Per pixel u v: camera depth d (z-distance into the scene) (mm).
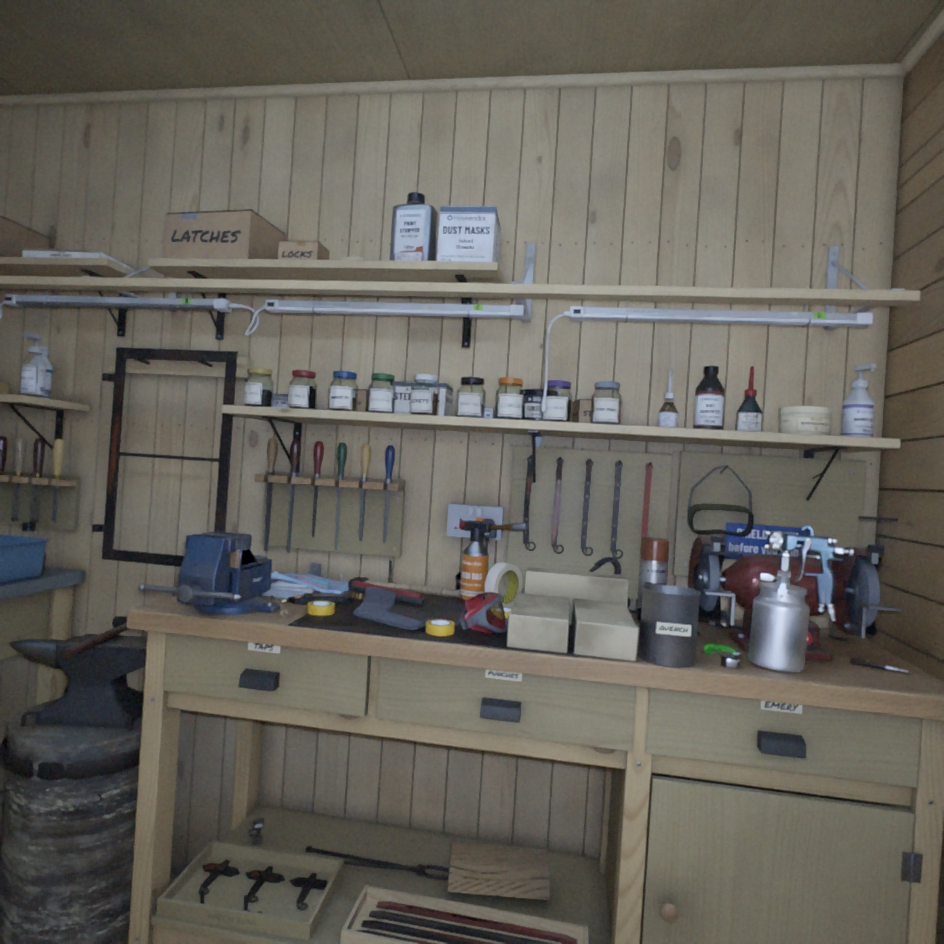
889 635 1482
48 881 1413
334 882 1450
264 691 1293
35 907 1410
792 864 1130
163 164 1884
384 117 1777
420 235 1619
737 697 1126
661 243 1653
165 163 1883
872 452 1567
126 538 1889
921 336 1416
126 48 1682
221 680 1308
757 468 1593
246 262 1620
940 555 1292
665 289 1319
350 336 1785
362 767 1765
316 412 1549
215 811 1834
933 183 1408
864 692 1093
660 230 1655
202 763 1842
